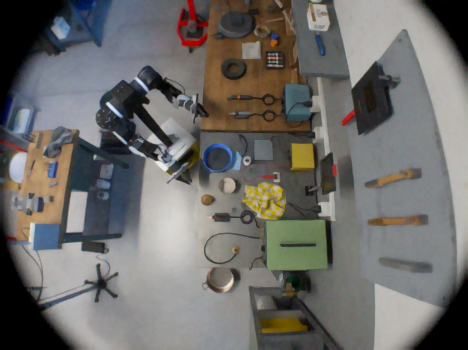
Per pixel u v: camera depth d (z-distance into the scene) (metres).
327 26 0.929
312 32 0.951
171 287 1.923
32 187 1.263
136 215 2.073
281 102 1.365
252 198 1.247
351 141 0.875
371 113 0.668
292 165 1.253
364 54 0.776
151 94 2.393
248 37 1.570
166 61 2.504
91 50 2.552
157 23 2.656
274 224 1.060
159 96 2.388
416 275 0.498
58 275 1.907
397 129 0.596
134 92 1.017
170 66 2.487
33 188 1.261
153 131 1.413
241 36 1.544
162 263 1.973
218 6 1.647
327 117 1.162
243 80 1.476
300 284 1.268
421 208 0.502
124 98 1.000
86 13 2.477
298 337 1.026
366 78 0.687
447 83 0.423
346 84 0.937
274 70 1.500
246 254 1.208
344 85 0.956
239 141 1.369
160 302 1.887
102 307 1.855
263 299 1.730
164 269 1.960
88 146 1.536
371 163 0.733
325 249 1.035
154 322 1.842
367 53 0.756
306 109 1.319
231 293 1.922
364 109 0.707
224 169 1.287
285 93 1.349
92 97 2.381
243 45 1.543
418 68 0.501
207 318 1.864
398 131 0.592
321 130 1.186
